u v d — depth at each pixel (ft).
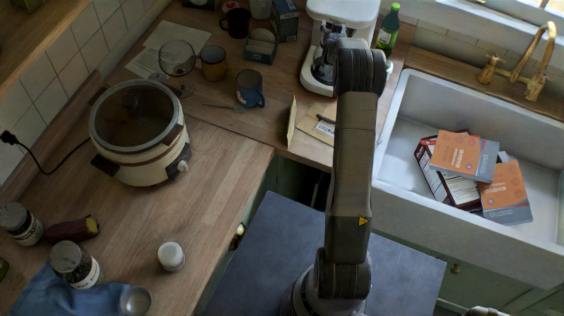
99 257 3.705
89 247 3.750
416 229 4.546
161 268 3.683
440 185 4.839
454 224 4.187
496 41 4.782
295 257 3.859
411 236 4.705
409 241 4.974
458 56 5.229
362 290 2.510
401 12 5.022
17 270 3.587
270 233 3.977
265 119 4.589
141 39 5.194
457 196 4.680
